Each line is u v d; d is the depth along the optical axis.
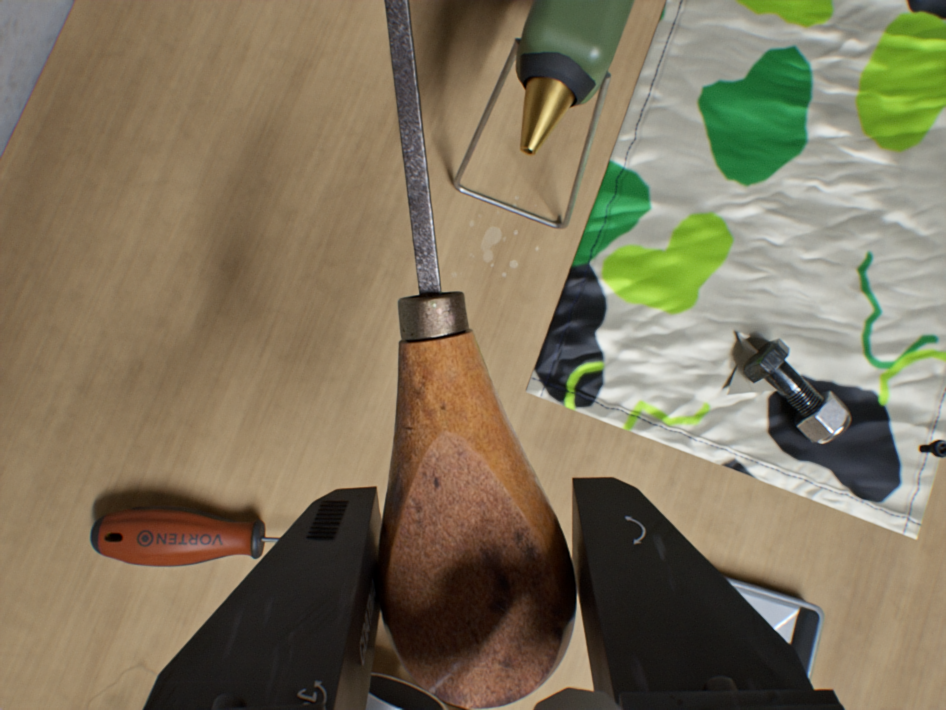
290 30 0.412
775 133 0.422
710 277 0.411
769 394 0.405
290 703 0.139
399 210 0.405
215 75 0.406
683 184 0.415
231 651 0.150
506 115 0.414
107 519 0.361
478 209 0.408
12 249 0.390
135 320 0.390
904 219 0.420
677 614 0.153
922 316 0.415
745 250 0.413
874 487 0.403
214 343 0.392
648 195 0.413
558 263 0.407
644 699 0.127
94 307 0.390
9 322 0.386
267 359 0.392
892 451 0.406
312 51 0.411
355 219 0.403
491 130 0.413
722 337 0.407
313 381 0.393
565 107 0.288
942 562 0.403
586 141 0.340
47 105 0.399
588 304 0.405
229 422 0.388
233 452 0.386
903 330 0.413
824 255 0.416
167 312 0.392
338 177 0.405
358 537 0.179
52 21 0.405
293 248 0.399
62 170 0.396
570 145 0.414
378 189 0.405
